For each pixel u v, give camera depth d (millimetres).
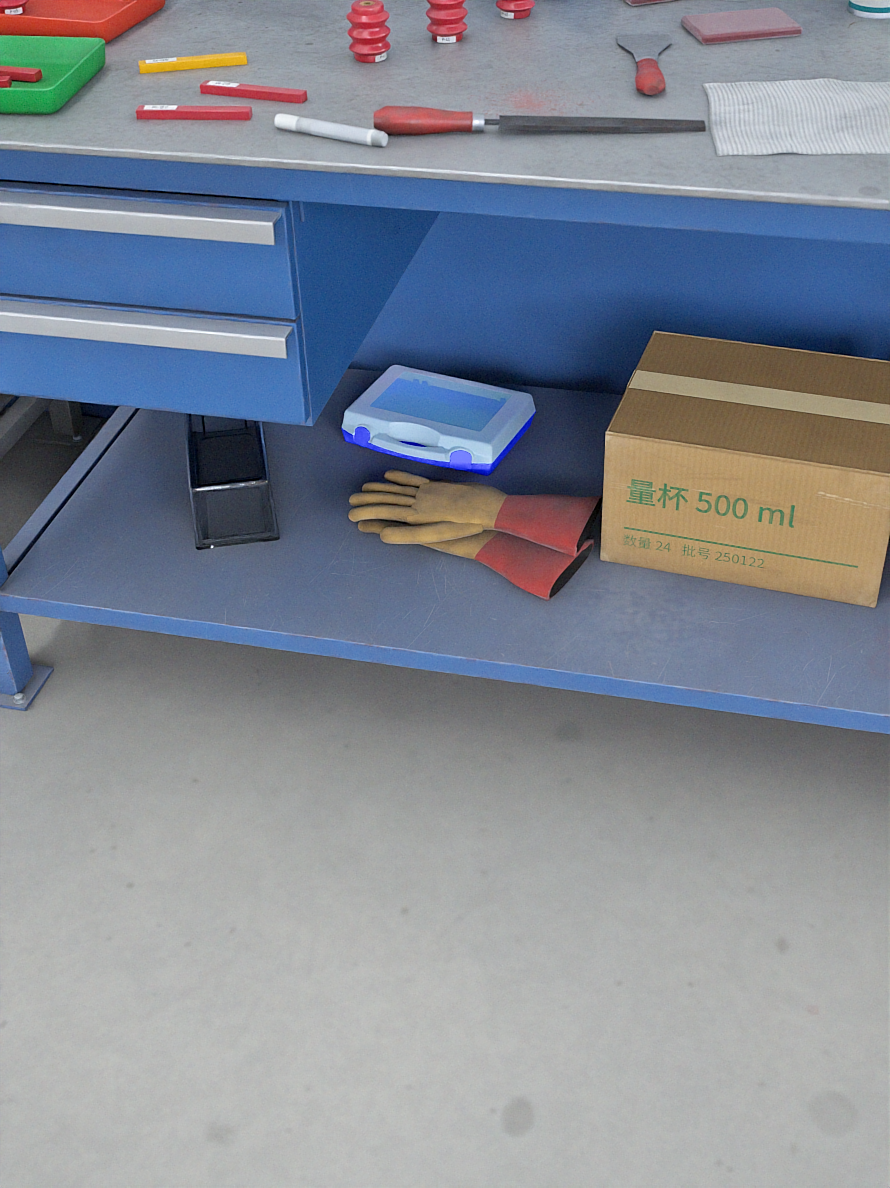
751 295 2237
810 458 1808
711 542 1913
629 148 1450
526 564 1949
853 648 1832
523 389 2354
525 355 2392
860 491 1799
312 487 2150
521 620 1894
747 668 1808
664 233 2211
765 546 1890
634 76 1612
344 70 1654
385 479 2161
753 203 1406
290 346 1615
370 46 1659
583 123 1479
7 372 1730
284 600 1941
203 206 1537
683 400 1925
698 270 2234
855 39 1688
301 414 1666
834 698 1761
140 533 2071
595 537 2032
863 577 1870
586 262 2269
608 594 1932
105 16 1829
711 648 1840
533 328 2359
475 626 1887
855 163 1404
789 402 1911
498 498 2033
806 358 2003
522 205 1463
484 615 1904
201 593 1958
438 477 2161
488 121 1484
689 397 1930
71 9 1856
